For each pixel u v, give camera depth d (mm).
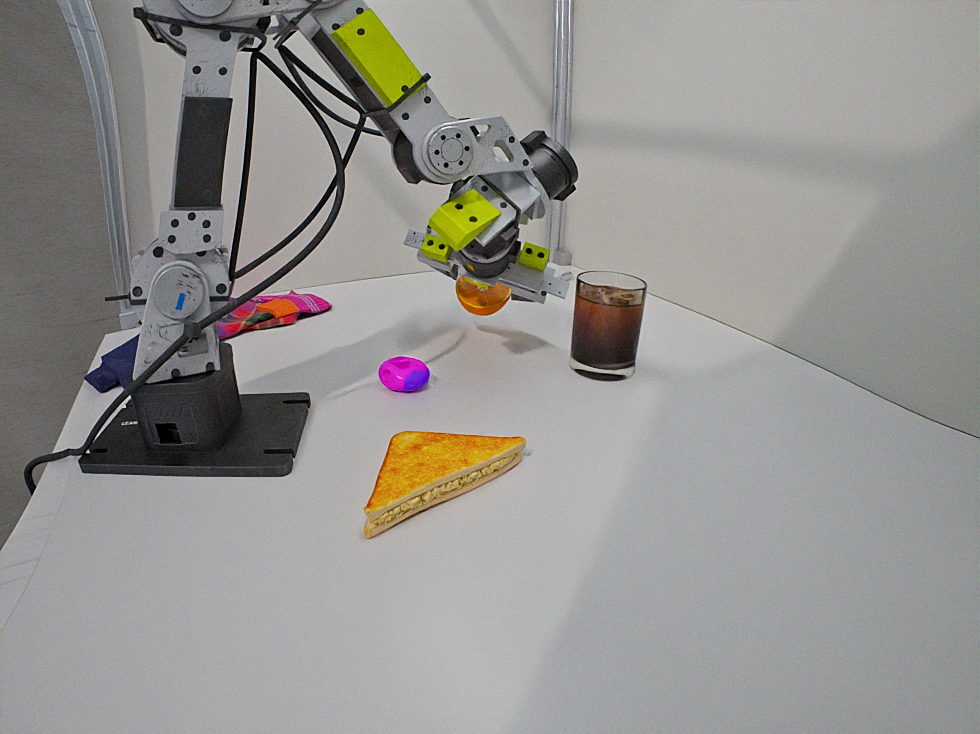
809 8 497
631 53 781
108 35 552
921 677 212
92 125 803
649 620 264
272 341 640
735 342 688
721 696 210
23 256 820
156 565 278
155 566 277
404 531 335
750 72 593
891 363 514
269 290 843
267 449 399
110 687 198
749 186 660
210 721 190
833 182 535
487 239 447
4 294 825
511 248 524
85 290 917
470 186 456
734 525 337
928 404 478
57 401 956
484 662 241
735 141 658
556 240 1072
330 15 314
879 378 532
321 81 396
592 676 231
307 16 349
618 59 812
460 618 269
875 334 529
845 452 418
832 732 188
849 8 465
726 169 689
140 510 325
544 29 887
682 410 499
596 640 253
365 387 529
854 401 520
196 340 411
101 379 480
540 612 273
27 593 242
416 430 455
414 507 345
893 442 431
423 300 811
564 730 201
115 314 977
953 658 222
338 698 214
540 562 311
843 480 377
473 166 416
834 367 595
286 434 420
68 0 507
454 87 858
